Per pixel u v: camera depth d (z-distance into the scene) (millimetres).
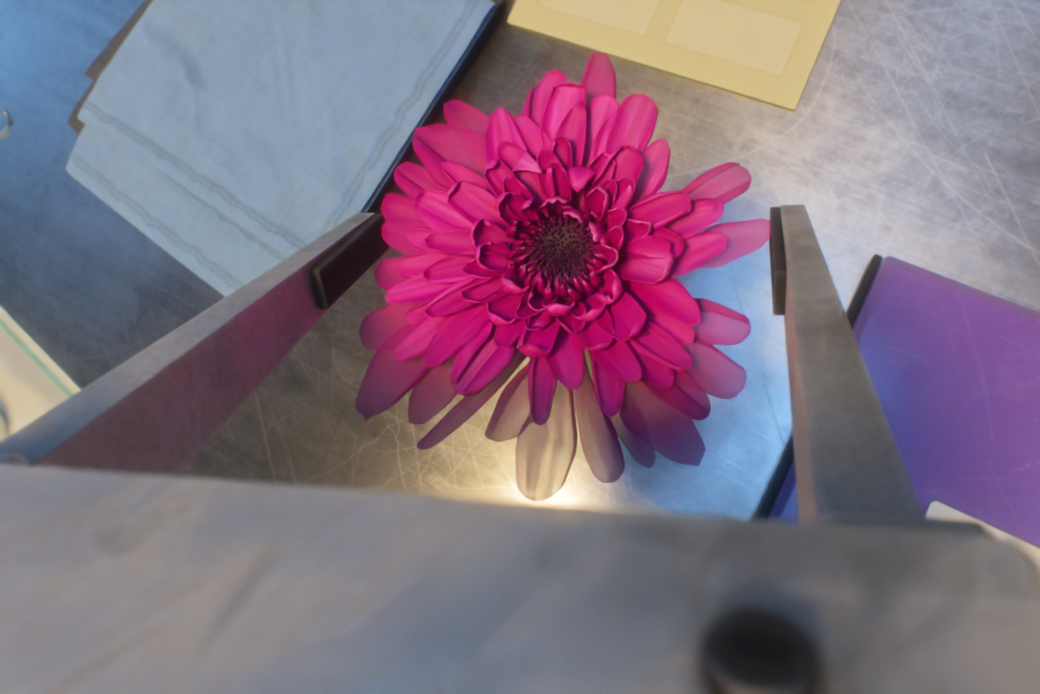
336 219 294
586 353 274
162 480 61
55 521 58
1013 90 259
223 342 129
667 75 287
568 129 165
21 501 61
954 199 257
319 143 299
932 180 259
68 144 343
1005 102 259
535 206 163
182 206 315
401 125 295
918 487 227
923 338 235
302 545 53
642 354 153
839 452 82
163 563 53
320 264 156
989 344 230
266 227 299
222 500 58
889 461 80
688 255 155
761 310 264
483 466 274
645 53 289
